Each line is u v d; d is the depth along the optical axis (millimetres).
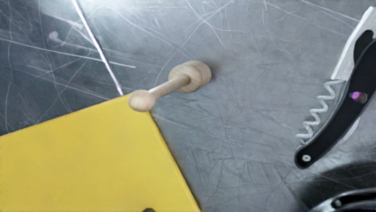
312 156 354
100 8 378
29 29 394
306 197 373
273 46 357
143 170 389
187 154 386
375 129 353
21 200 417
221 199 388
